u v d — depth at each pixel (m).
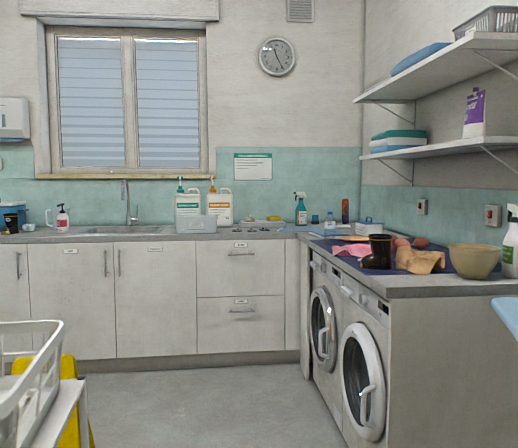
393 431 1.433
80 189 3.233
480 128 1.676
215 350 2.807
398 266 1.649
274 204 3.393
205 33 3.393
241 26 3.252
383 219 2.994
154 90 3.417
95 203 3.253
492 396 1.459
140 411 2.340
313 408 2.365
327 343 2.147
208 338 2.795
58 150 3.361
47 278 2.657
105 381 2.690
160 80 3.415
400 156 2.312
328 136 3.395
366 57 3.314
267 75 3.304
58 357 1.257
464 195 2.042
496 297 1.427
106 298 2.705
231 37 3.251
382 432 1.566
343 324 2.034
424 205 2.381
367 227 2.580
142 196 3.283
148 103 3.422
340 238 2.403
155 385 2.635
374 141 2.507
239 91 3.293
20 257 2.630
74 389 1.314
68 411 1.188
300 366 2.867
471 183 1.998
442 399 1.441
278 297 2.818
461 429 1.458
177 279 2.740
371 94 2.352
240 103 3.302
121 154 3.436
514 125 1.708
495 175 1.828
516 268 1.488
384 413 1.531
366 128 3.323
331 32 3.324
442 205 2.236
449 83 2.096
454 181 2.137
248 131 3.327
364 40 3.353
